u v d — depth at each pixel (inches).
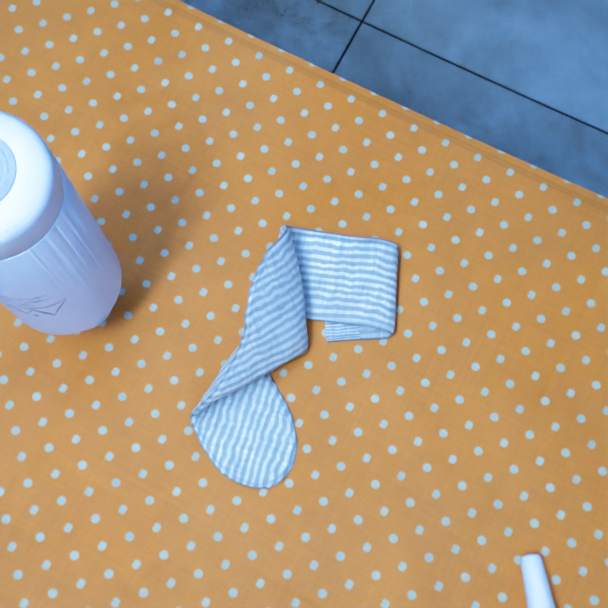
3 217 19.05
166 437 26.59
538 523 25.92
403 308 27.45
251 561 25.75
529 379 26.90
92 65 29.45
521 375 26.93
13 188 19.17
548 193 28.27
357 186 28.40
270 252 25.79
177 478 26.31
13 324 27.44
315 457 26.41
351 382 26.92
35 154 19.42
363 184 28.41
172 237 28.05
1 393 26.95
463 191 28.32
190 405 26.81
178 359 27.14
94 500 26.19
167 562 25.77
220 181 28.48
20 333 27.38
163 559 25.79
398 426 26.60
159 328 27.37
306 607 25.44
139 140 28.83
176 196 28.37
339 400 26.80
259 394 26.69
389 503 26.08
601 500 26.06
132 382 26.99
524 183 28.36
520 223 28.05
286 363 27.08
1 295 22.26
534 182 28.37
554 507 26.02
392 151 28.66
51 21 29.82
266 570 25.68
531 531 25.87
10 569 25.78
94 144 28.81
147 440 26.58
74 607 25.52
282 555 25.77
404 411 26.70
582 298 27.47
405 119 28.92
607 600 25.43
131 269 27.82
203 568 25.72
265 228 28.10
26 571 25.76
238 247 27.96
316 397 26.83
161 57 29.50
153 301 27.57
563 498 26.08
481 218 28.10
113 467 26.41
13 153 19.35
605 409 26.67
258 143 28.77
